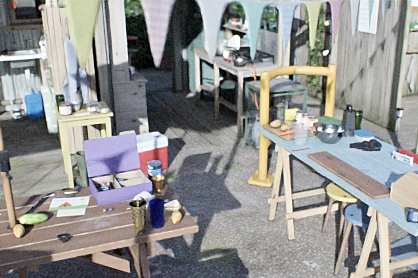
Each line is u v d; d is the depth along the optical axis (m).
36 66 7.384
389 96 6.182
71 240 2.500
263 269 3.511
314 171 5.079
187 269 3.533
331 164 3.243
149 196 2.771
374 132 6.199
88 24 1.085
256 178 4.891
